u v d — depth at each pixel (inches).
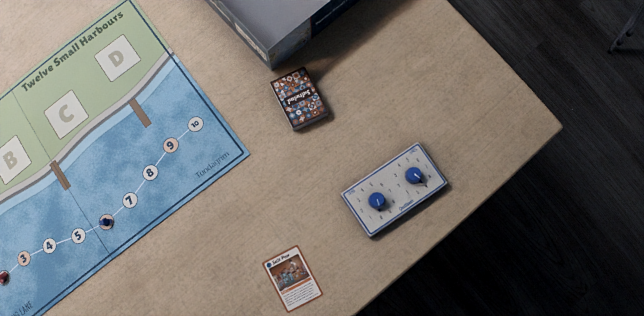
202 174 36.62
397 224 35.89
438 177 35.83
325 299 34.98
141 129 37.32
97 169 36.79
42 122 37.55
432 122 37.24
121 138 37.21
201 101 37.65
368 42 38.47
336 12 37.84
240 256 35.60
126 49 38.56
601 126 67.58
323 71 38.07
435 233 35.73
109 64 38.35
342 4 37.45
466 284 63.88
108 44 38.67
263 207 36.23
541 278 63.83
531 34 70.24
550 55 69.62
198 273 35.40
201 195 36.44
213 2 37.34
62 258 35.57
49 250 35.69
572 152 66.93
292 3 39.07
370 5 39.06
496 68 37.99
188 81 37.97
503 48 69.85
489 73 37.92
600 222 65.06
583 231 64.88
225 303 35.00
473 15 70.84
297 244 35.71
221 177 36.66
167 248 35.75
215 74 38.14
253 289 35.16
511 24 70.55
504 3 71.19
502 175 36.44
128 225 35.99
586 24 70.56
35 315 34.78
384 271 35.29
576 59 69.49
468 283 63.90
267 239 35.80
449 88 37.72
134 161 36.87
